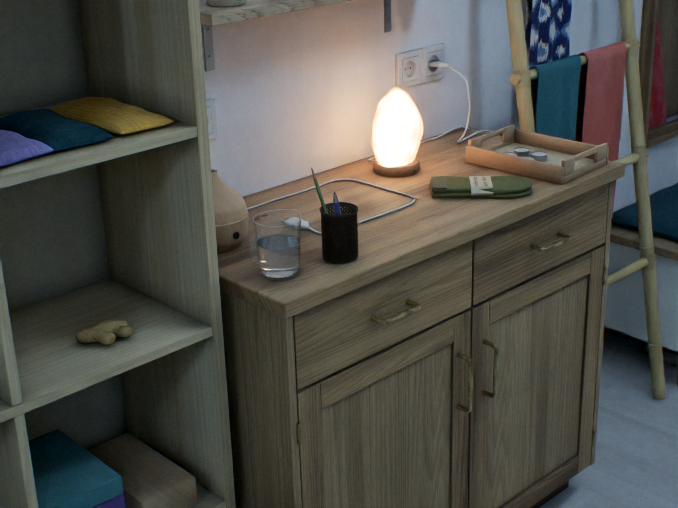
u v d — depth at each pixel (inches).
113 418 89.28
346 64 98.95
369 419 83.85
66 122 69.37
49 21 76.51
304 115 96.92
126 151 68.25
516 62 106.00
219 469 81.66
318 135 98.73
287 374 75.97
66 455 78.51
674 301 127.57
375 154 96.79
